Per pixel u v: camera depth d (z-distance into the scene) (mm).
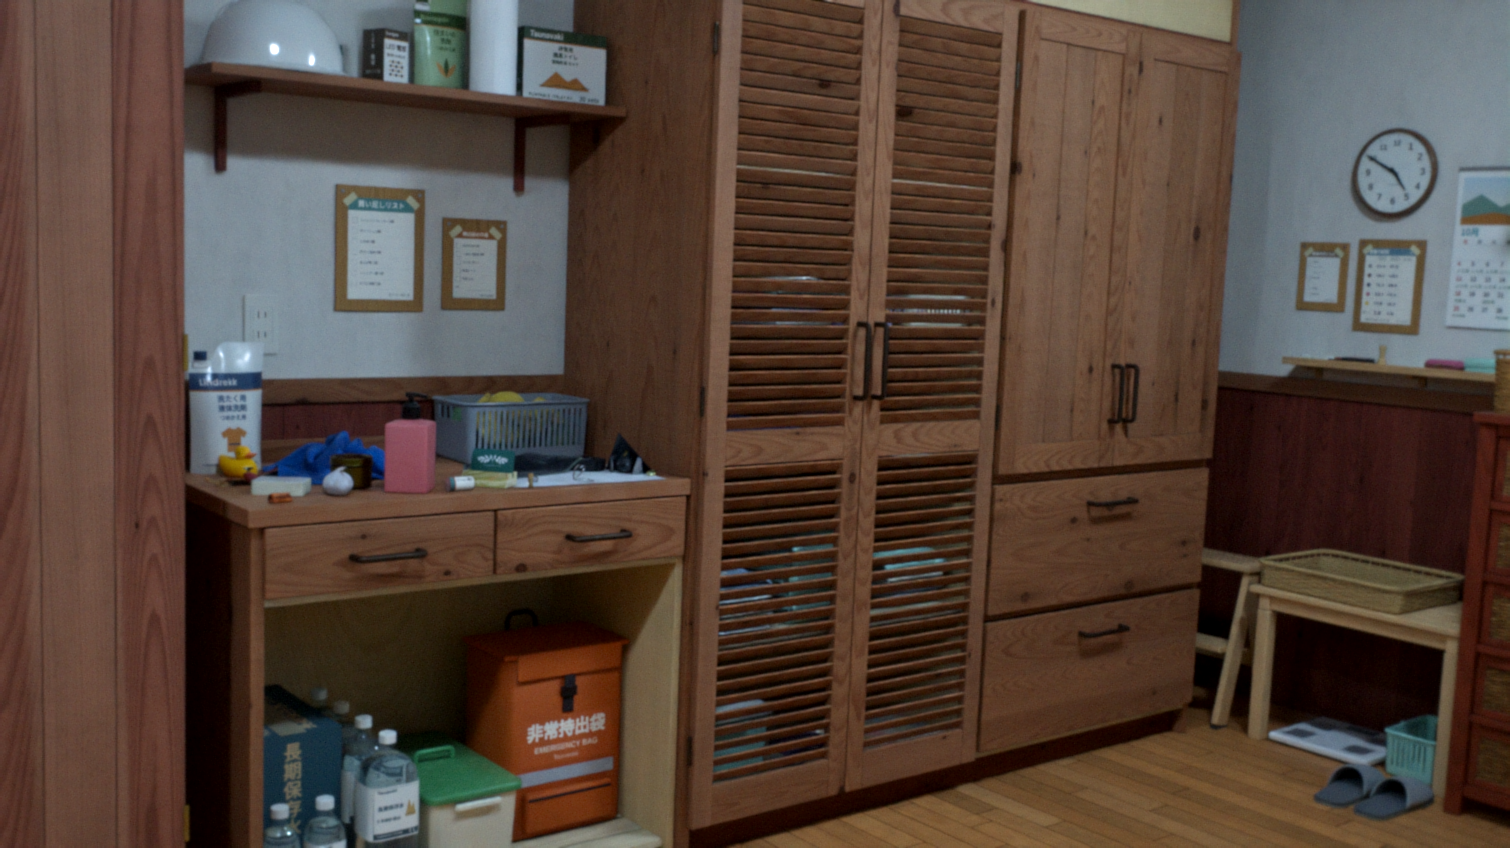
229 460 2847
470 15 3239
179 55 2410
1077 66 3620
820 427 3248
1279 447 4512
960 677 3624
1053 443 3712
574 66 3176
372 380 3176
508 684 3072
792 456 3198
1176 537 4067
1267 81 4508
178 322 2456
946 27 3334
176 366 2462
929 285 3389
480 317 3335
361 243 3138
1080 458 3781
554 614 3490
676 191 3082
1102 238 3748
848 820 3457
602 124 3292
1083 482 3801
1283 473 4504
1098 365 3793
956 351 3664
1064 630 3820
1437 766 3779
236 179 2972
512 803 2973
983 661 3655
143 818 2512
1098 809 3594
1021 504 3665
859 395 3272
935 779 3672
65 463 2374
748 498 3136
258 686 2577
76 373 2369
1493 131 3985
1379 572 4236
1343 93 4317
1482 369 3943
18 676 2366
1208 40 3951
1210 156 3979
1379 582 4236
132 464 2437
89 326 2373
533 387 3416
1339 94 4327
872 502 3355
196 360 2866
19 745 2378
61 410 2361
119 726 2471
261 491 2663
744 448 3115
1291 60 4443
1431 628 3769
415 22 3055
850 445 3295
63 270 2340
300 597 2606
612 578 3288
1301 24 4413
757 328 3103
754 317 3105
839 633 3338
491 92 3048
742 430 3129
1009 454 3616
